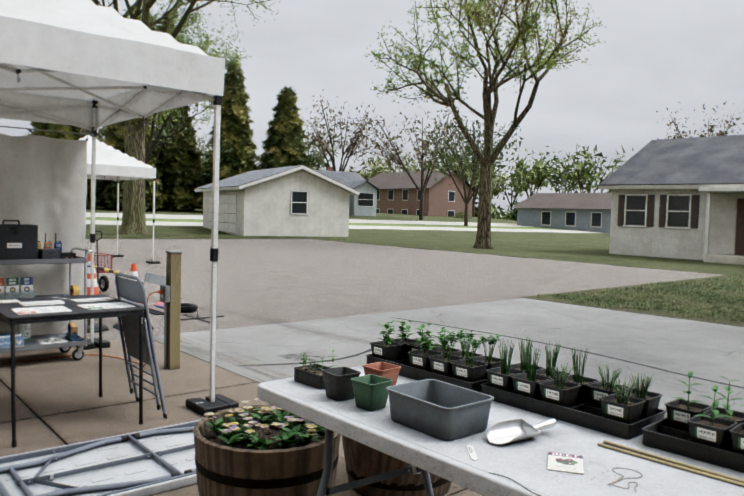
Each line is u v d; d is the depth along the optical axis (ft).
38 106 18.484
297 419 8.628
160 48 12.677
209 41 116.292
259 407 9.646
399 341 8.297
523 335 24.131
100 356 14.480
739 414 5.362
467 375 6.850
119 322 13.899
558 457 5.011
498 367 6.833
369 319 26.830
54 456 10.496
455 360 7.116
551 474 4.698
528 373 6.415
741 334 25.519
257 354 19.548
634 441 5.448
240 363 18.309
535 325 26.512
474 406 5.477
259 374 17.137
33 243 17.117
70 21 12.136
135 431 12.364
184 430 12.155
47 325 18.827
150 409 13.778
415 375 7.356
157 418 13.199
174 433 12.138
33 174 18.298
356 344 21.554
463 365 7.058
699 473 4.721
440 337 7.185
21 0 12.385
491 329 25.259
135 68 12.373
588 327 26.356
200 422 8.801
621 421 5.576
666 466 4.886
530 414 6.162
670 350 21.932
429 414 5.449
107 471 10.227
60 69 11.477
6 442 11.453
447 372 7.074
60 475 9.865
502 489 4.518
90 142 50.193
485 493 4.631
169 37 13.471
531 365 6.385
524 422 5.569
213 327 13.872
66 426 12.465
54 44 11.375
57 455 10.543
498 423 5.482
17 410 13.297
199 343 20.868
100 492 9.446
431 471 5.028
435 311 29.680
